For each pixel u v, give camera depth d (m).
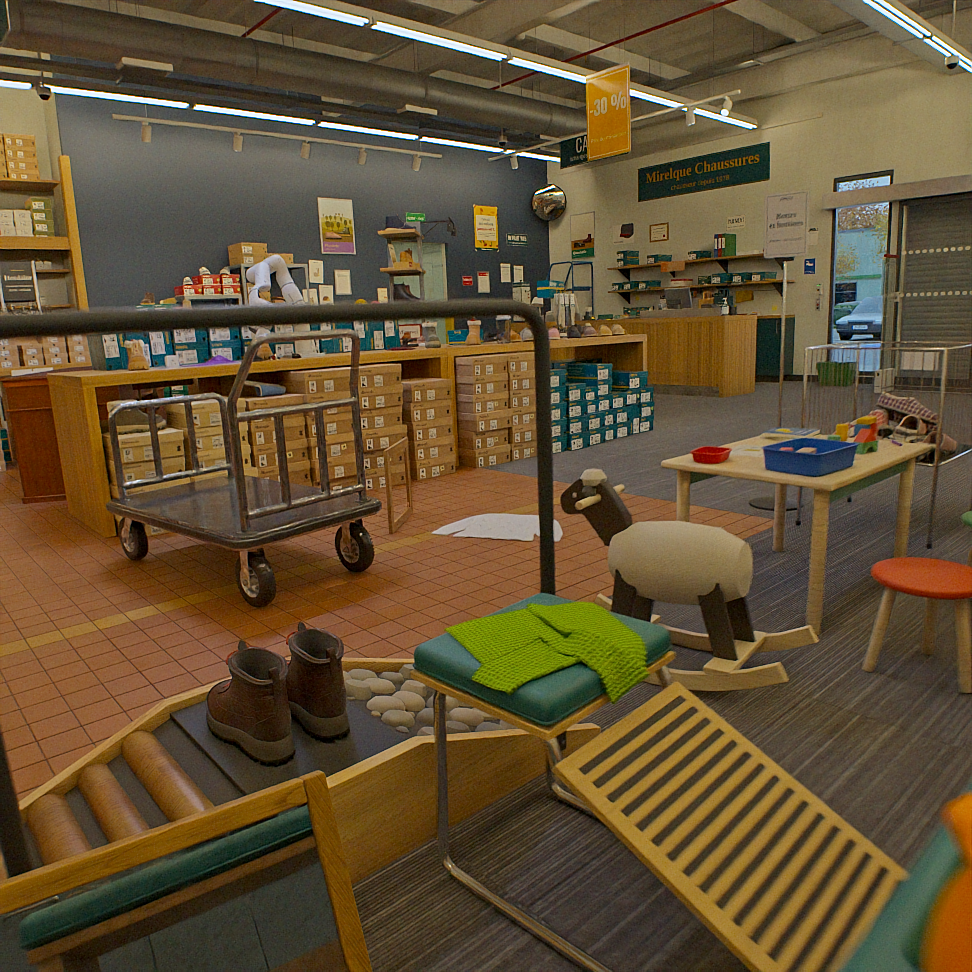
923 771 1.524
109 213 8.374
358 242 10.560
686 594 1.923
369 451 4.426
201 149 8.947
